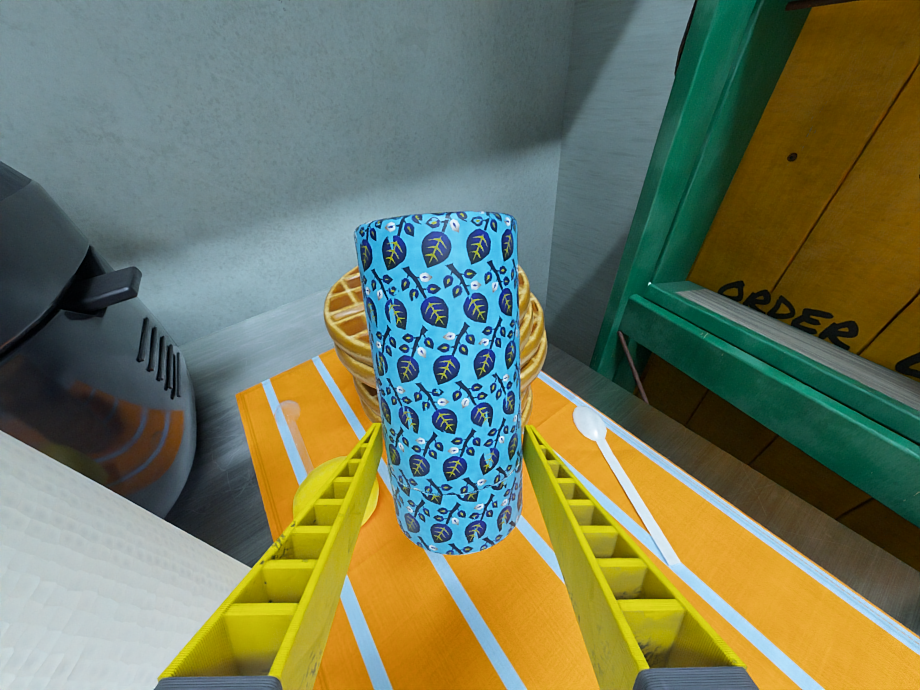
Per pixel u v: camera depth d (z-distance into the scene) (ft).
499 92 2.299
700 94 0.913
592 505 0.337
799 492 1.426
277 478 1.046
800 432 0.975
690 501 0.877
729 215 1.310
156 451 0.854
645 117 2.276
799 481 1.411
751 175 1.205
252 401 1.315
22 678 0.276
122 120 1.369
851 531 0.793
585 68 2.441
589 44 2.347
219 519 0.967
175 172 1.539
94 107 1.310
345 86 1.762
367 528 0.905
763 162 1.162
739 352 1.074
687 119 0.945
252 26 1.455
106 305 0.843
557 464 0.404
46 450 0.633
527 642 0.698
